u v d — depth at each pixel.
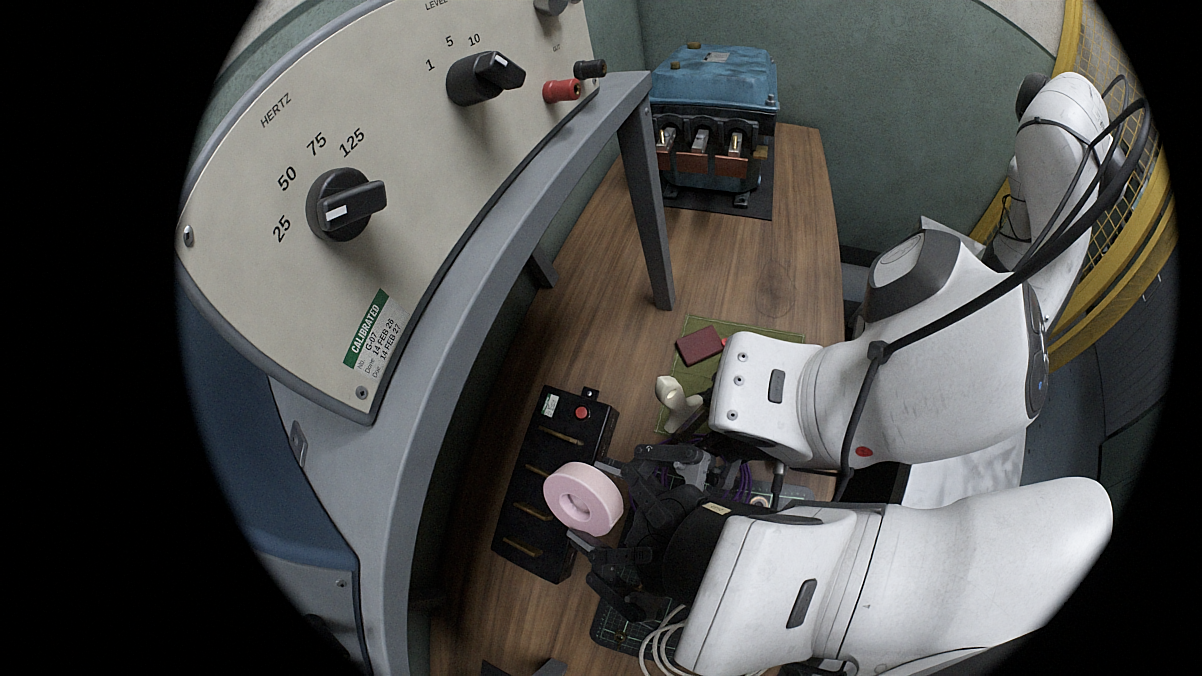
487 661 0.160
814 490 0.376
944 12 0.438
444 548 0.309
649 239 0.422
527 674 0.162
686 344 0.517
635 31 0.785
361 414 0.073
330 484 0.058
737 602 0.056
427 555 0.272
